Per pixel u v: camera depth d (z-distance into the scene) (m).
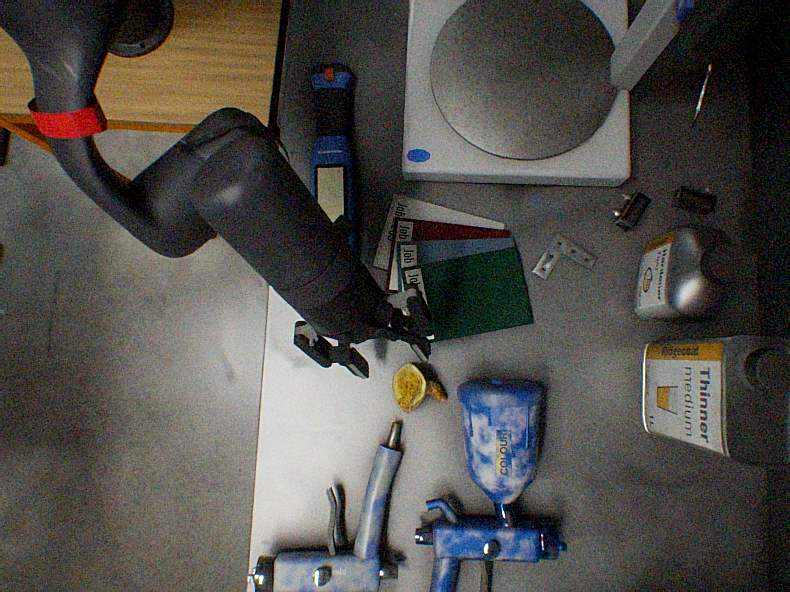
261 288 1.604
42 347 1.600
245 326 1.590
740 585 0.606
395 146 0.688
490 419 0.552
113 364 1.586
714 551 0.611
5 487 1.548
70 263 1.632
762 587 0.605
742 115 0.679
